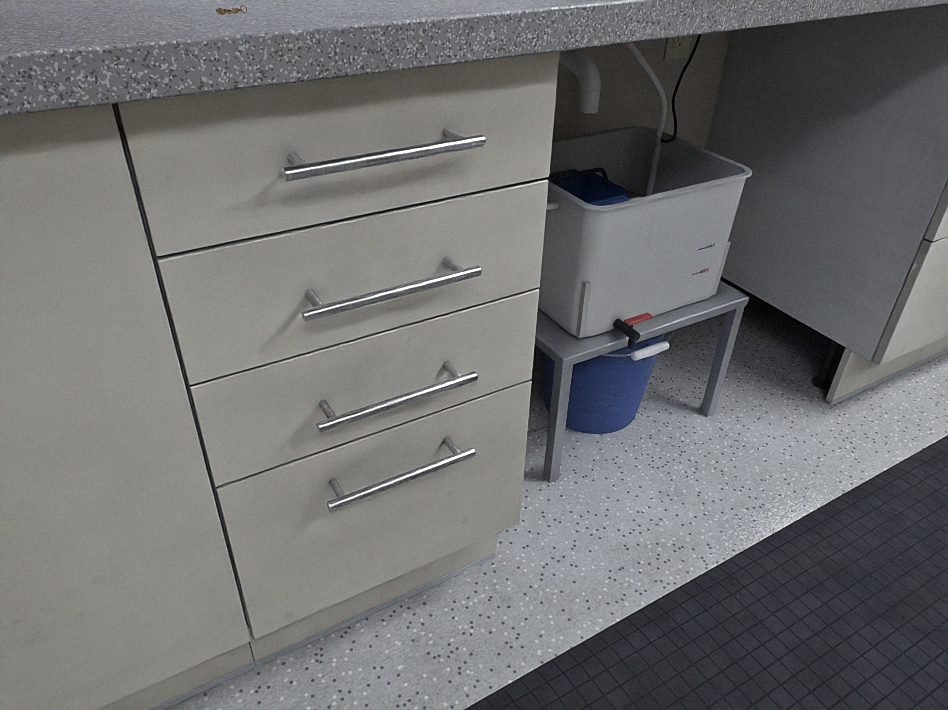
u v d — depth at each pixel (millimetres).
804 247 1605
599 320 1298
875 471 1481
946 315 1566
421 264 793
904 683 1090
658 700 1060
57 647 811
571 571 1261
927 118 1309
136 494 760
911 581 1244
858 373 1647
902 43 1311
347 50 595
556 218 1247
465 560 1242
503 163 779
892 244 1429
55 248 598
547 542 1312
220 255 672
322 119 655
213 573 873
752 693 1072
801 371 1764
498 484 1069
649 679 1087
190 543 831
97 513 748
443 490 1012
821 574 1252
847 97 1427
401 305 808
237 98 609
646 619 1176
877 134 1395
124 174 595
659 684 1081
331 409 809
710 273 1391
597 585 1238
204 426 759
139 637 866
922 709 1058
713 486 1437
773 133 1594
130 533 782
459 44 641
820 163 1516
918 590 1229
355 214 721
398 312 811
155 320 673
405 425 908
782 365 1783
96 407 688
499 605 1201
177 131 599
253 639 1070
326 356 792
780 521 1365
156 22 579
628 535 1330
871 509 1379
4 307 602
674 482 1444
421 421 919
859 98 1407
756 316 1971
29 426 664
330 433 852
